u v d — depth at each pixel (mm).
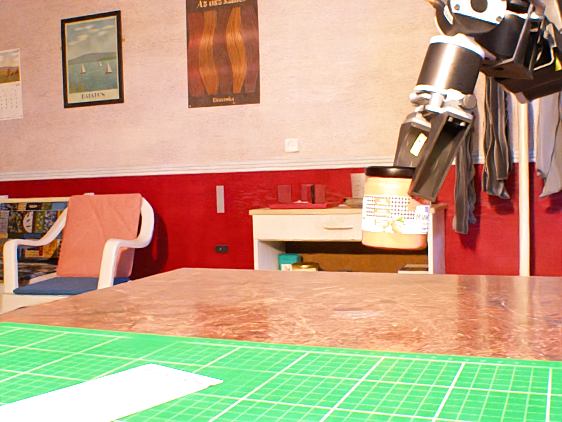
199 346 465
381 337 486
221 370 405
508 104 2977
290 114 3358
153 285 766
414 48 3111
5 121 4030
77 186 3864
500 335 478
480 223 3059
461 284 706
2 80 4017
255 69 3406
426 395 346
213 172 3525
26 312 619
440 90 638
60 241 3676
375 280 754
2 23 3990
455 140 616
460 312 563
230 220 3520
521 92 823
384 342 471
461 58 636
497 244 3037
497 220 3030
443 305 596
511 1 694
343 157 3262
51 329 532
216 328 533
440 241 2973
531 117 2945
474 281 723
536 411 315
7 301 2894
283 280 776
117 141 3742
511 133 2981
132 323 560
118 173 3745
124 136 3723
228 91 3471
